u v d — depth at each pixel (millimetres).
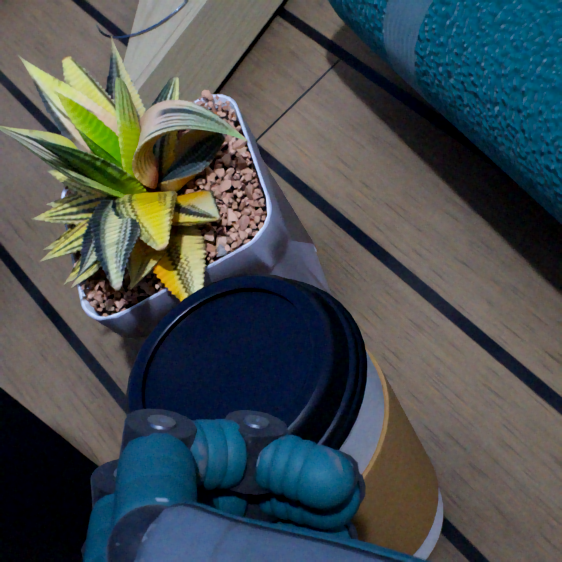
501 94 388
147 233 384
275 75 541
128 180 402
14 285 545
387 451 346
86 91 428
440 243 460
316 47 538
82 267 376
